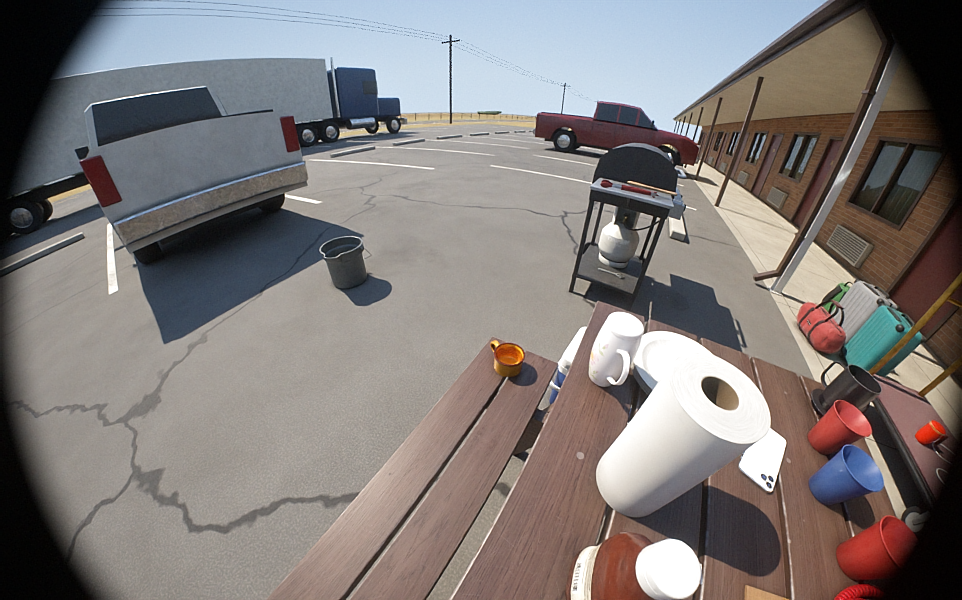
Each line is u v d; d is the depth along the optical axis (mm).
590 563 228
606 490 340
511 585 265
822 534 256
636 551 174
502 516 332
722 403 241
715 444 196
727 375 243
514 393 835
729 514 309
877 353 1148
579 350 587
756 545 269
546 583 266
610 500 335
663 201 1209
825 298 1859
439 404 794
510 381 871
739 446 187
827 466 296
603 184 1297
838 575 209
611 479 328
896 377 1306
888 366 1108
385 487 595
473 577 272
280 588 393
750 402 215
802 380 507
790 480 332
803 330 1703
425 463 651
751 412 206
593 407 474
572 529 317
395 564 466
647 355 549
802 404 451
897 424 795
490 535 312
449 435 717
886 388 977
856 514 263
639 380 497
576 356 573
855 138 1306
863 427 313
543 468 387
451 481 619
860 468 270
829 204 1633
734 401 224
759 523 291
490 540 307
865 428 308
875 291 1325
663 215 1445
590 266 2071
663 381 254
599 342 468
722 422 201
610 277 1955
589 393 498
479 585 265
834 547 238
